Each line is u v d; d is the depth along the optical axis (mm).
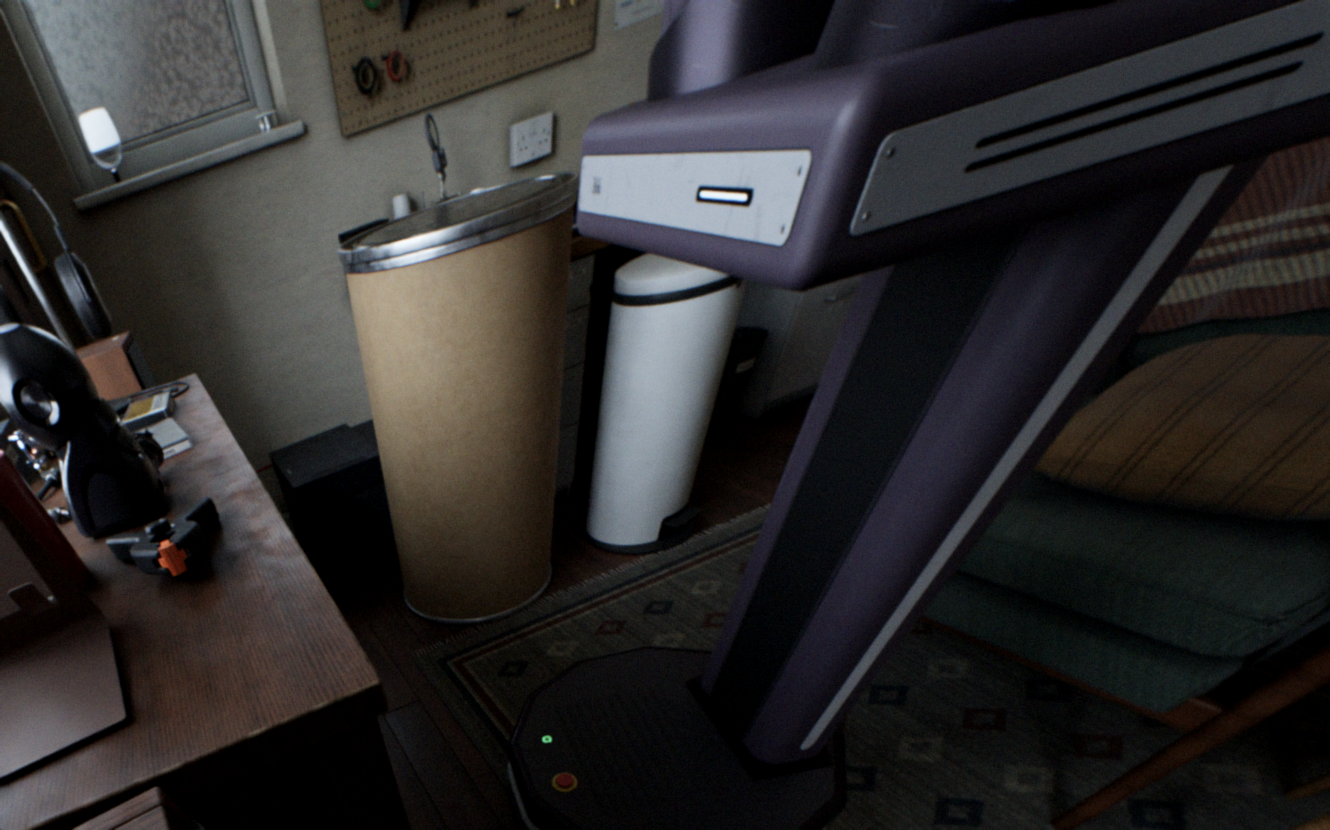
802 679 729
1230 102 261
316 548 1911
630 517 1697
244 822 339
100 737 303
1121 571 756
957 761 1074
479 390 1203
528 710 1074
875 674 704
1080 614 838
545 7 1522
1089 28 240
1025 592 846
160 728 296
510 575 1600
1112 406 777
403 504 1504
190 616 369
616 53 1652
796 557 693
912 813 1029
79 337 1597
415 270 1053
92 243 1558
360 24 1431
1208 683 738
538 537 1564
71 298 714
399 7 1433
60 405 419
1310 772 922
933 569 574
